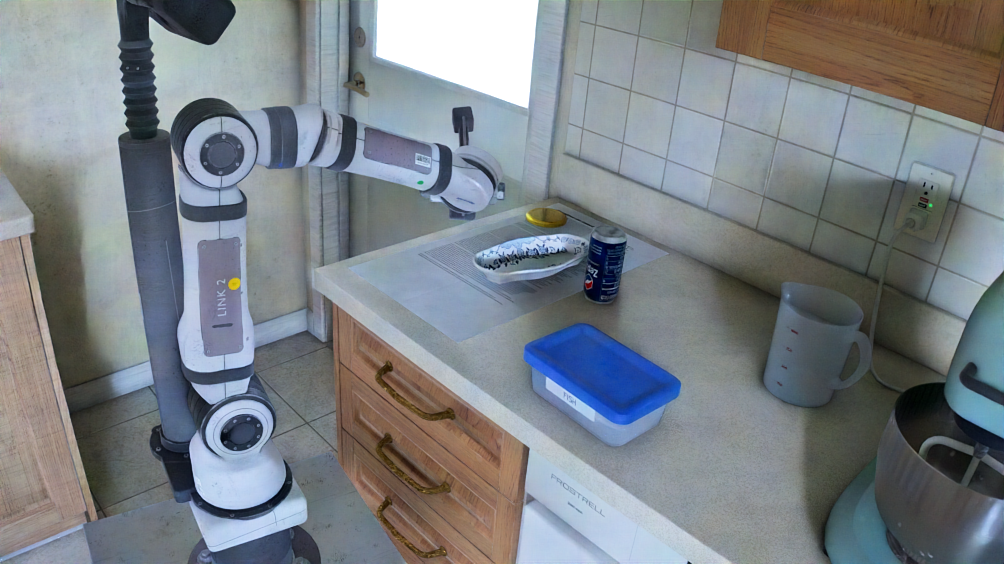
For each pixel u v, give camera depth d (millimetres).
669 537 881
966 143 1083
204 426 783
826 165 1261
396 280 1328
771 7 931
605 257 1267
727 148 1393
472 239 1496
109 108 2048
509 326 1226
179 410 879
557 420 1026
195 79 2195
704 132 1419
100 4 1918
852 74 880
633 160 1558
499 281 1340
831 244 1293
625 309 1303
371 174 780
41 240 2048
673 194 1509
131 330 2358
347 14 2305
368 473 1491
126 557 976
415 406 1209
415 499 1371
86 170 2069
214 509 833
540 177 1753
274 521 853
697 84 1402
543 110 1691
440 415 1195
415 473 1349
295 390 2521
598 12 1519
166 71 2124
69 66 1925
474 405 1095
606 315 1281
